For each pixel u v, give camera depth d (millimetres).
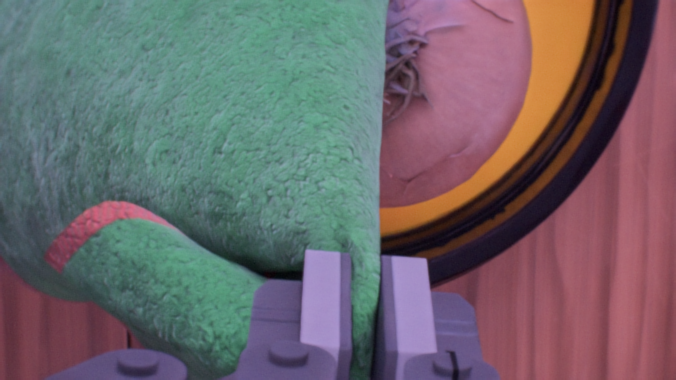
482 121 423
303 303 237
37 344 504
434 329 242
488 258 489
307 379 212
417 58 411
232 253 285
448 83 414
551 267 542
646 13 481
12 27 367
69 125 333
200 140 291
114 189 315
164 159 298
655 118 537
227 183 280
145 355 211
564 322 548
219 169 283
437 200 500
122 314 284
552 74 499
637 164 540
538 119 501
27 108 352
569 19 495
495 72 421
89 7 342
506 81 424
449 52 413
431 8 413
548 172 493
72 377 207
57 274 367
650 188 544
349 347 224
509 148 501
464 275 535
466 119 419
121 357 210
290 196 267
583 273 545
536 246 539
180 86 303
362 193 266
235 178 279
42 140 344
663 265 552
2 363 503
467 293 537
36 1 362
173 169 295
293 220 264
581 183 537
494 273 537
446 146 422
